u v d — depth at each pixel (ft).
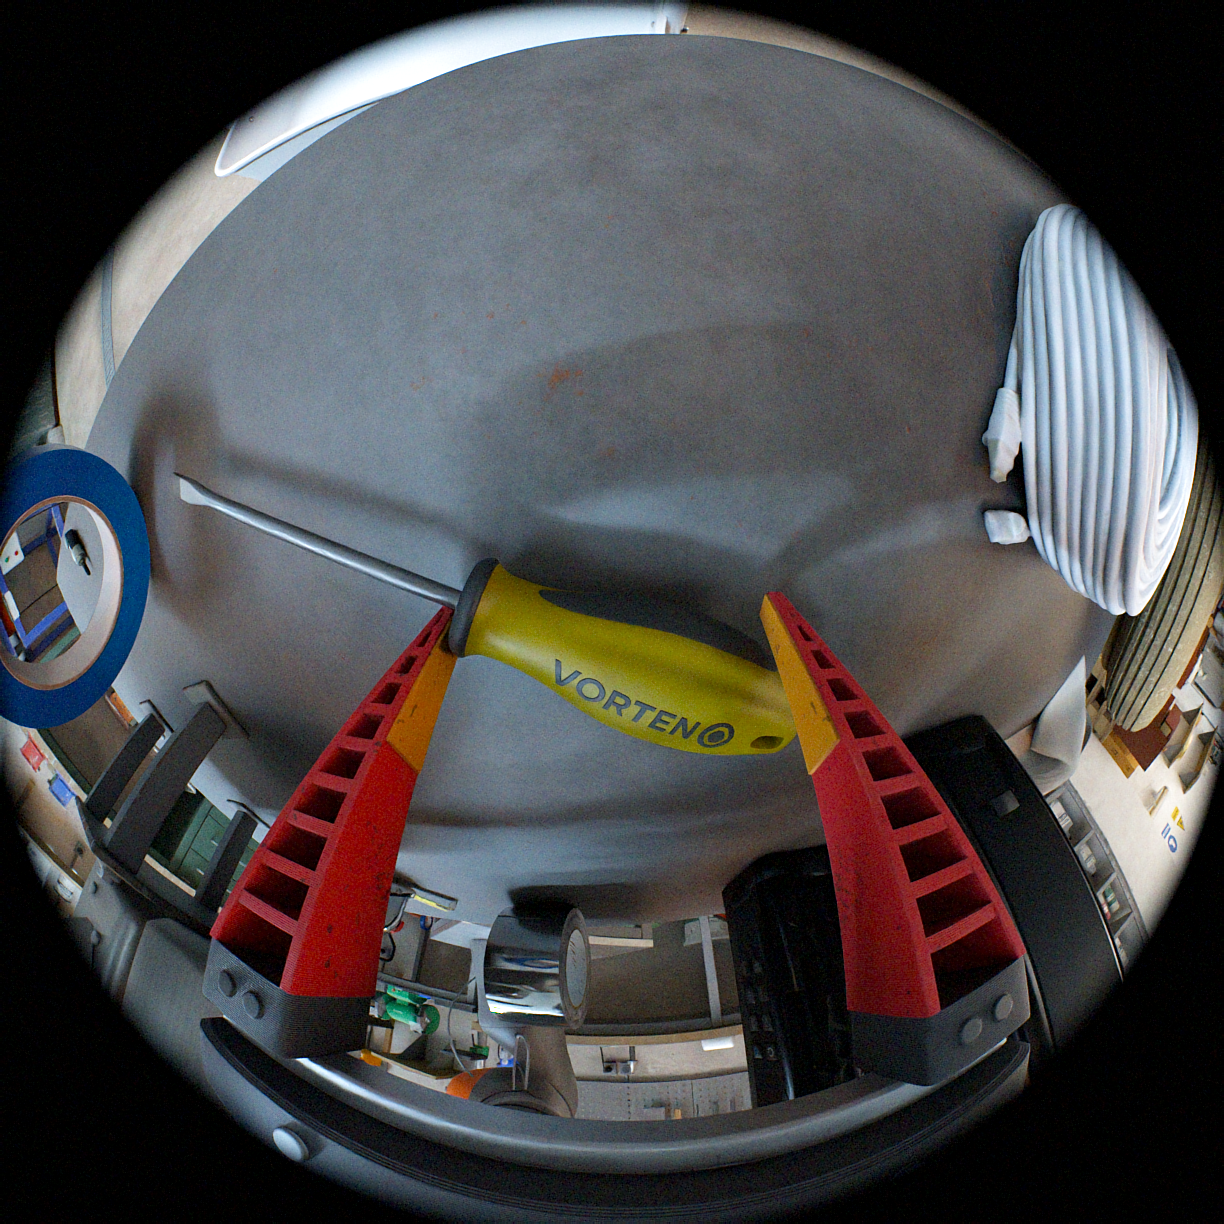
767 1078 0.322
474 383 0.239
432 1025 3.235
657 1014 3.864
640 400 0.251
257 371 0.197
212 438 0.221
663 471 0.282
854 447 0.263
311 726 0.461
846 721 0.188
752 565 0.328
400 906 0.800
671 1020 3.619
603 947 1.700
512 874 0.752
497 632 0.253
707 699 0.263
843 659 0.394
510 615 0.254
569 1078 1.047
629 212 0.164
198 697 0.428
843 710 0.195
